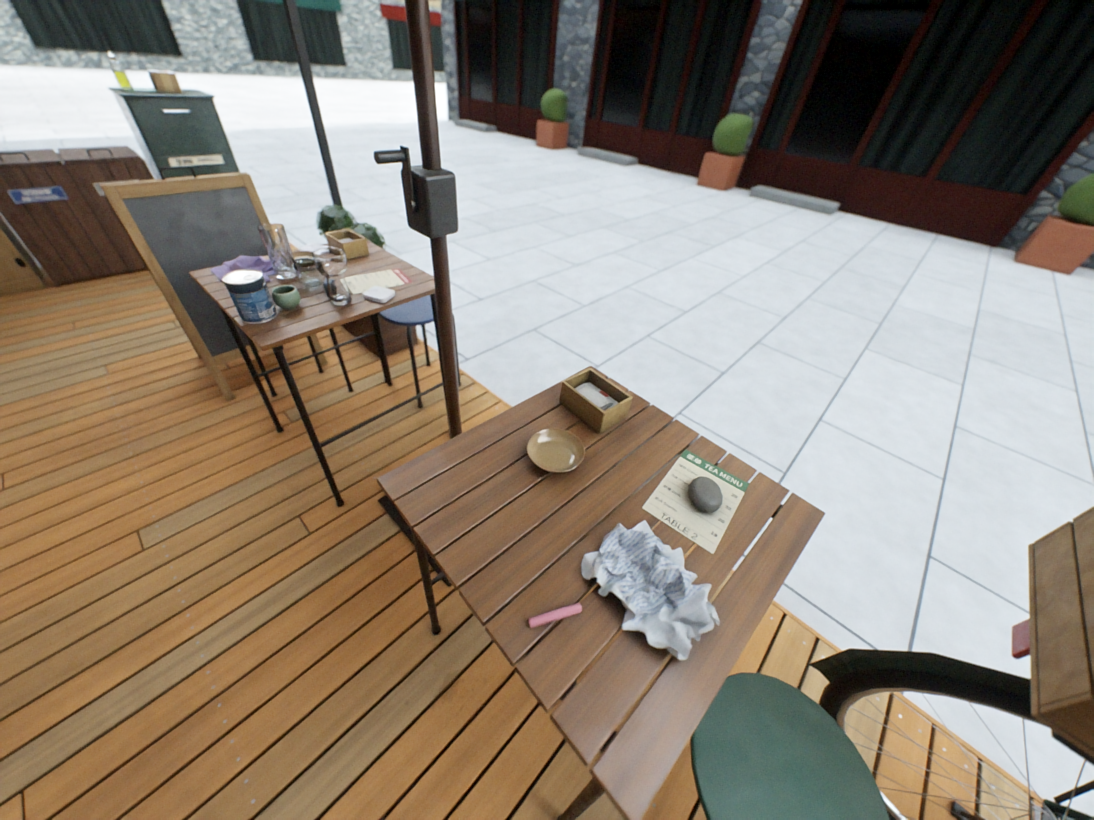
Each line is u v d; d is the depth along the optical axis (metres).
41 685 1.017
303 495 1.496
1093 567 0.518
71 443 1.604
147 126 2.472
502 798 0.920
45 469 1.503
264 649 1.111
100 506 1.404
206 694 1.027
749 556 0.643
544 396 0.915
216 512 1.420
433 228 0.802
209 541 1.346
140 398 1.833
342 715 1.013
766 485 0.759
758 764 0.653
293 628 1.156
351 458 1.646
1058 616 0.519
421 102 0.701
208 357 1.748
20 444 1.582
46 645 1.082
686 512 0.698
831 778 0.647
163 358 2.065
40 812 0.854
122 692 1.017
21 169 2.211
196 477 1.523
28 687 1.012
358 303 1.184
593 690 0.489
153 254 1.540
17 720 0.963
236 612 1.177
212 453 1.615
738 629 0.556
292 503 1.467
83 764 0.914
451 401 1.155
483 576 0.587
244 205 1.688
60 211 2.381
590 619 0.552
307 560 1.310
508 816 0.919
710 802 0.615
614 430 0.858
